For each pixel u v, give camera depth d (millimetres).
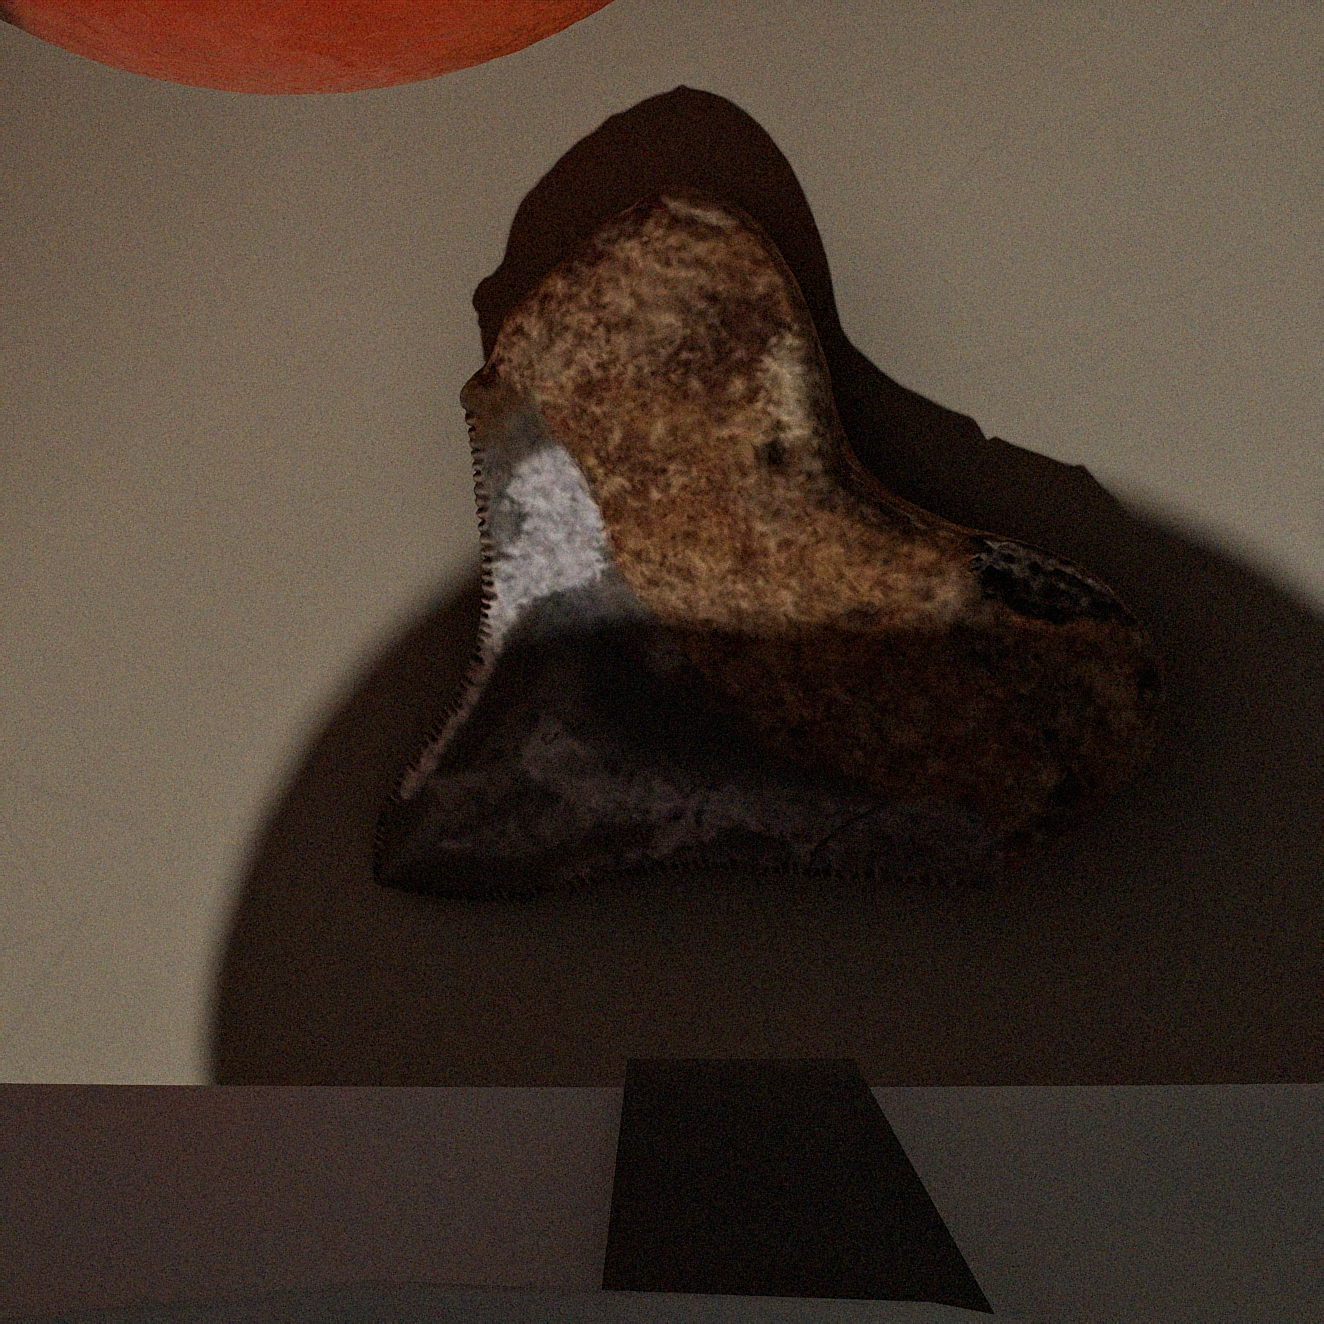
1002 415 262
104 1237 92
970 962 275
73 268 276
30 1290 88
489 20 209
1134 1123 102
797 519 253
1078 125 255
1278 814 266
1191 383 258
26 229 276
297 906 287
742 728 261
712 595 257
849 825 262
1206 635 263
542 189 266
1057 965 273
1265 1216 94
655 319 252
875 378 264
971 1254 91
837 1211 74
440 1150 100
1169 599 263
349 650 280
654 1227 71
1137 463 261
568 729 266
